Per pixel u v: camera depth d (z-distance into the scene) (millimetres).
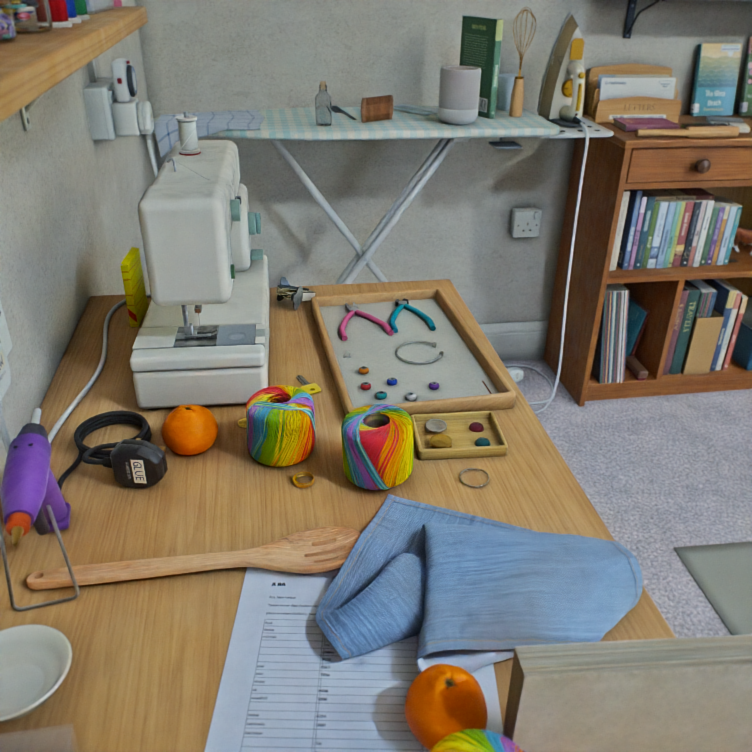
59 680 524
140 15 918
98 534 696
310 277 2319
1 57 479
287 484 766
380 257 2323
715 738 489
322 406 901
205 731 521
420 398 906
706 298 2228
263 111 1956
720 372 2357
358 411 762
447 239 2328
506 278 2429
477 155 2208
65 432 843
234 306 973
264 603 624
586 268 2190
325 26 1969
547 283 2462
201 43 1943
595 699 456
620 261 2163
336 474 783
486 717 500
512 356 2564
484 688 554
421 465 799
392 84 2069
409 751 509
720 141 1929
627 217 2104
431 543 651
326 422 870
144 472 742
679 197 2084
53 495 665
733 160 1974
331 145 2127
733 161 1976
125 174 1571
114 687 551
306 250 2273
